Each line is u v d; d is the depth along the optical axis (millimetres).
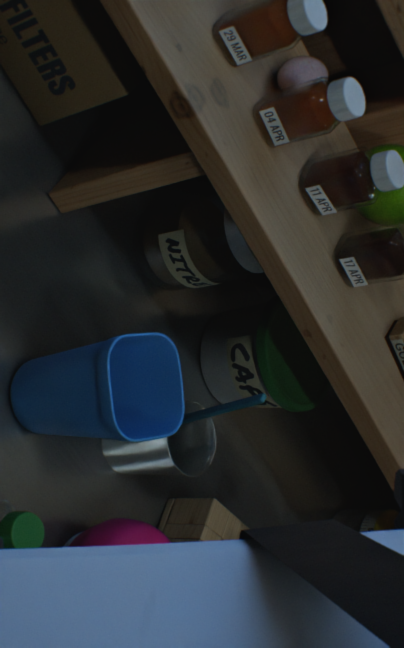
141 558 114
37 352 657
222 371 771
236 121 593
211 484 780
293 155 637
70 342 681
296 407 758
